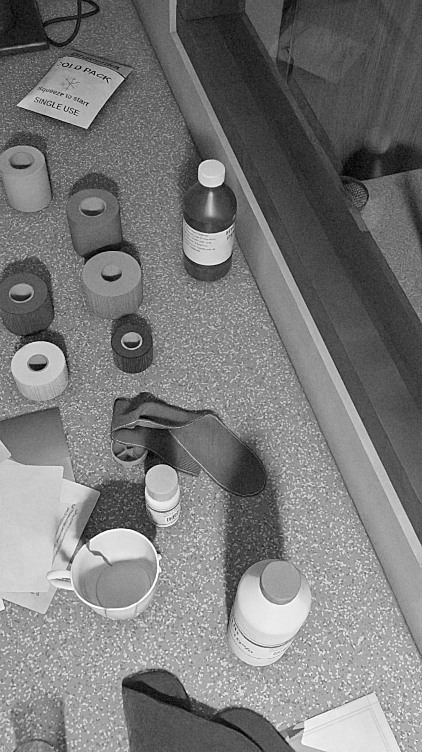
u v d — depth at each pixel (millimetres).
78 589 694
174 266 1021
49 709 716
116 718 714
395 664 750
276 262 904
